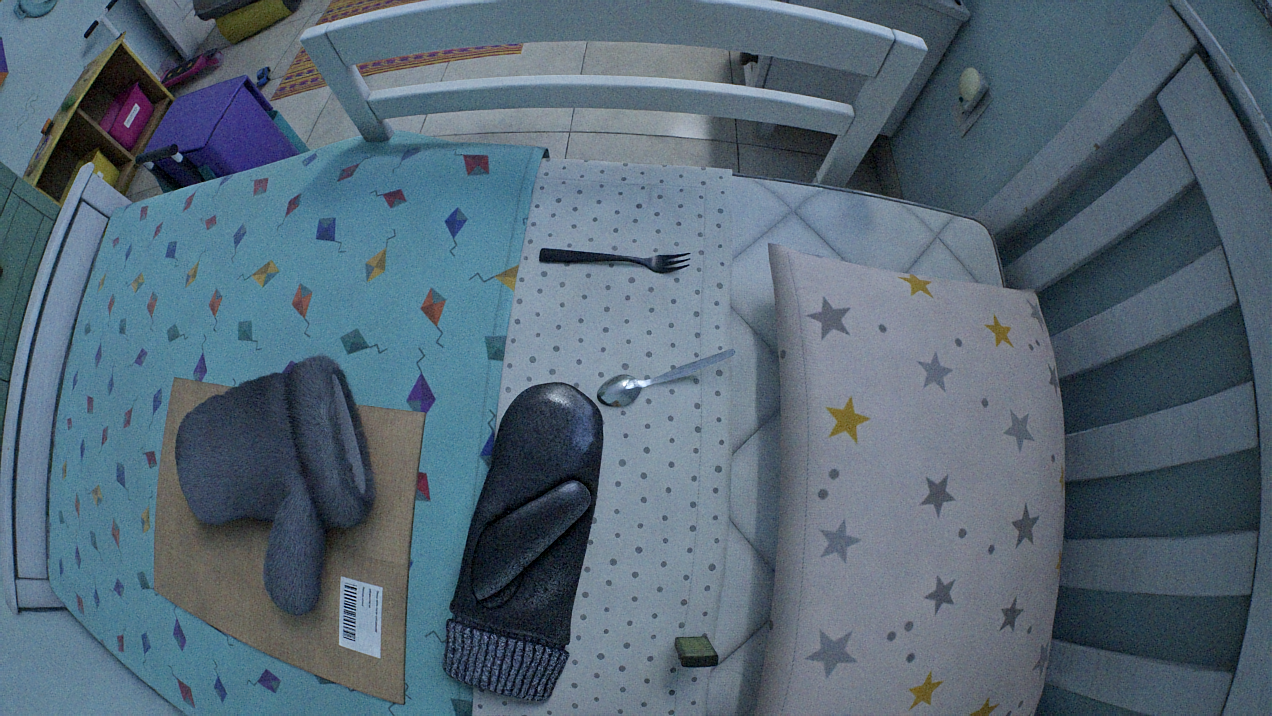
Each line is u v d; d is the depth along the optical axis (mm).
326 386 372
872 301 368
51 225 685
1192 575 156
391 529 402
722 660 374
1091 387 379
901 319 359
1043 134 432
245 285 482
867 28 337
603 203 493
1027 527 290
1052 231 446
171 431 430
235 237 503
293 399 369
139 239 523
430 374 444
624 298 463
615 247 478
